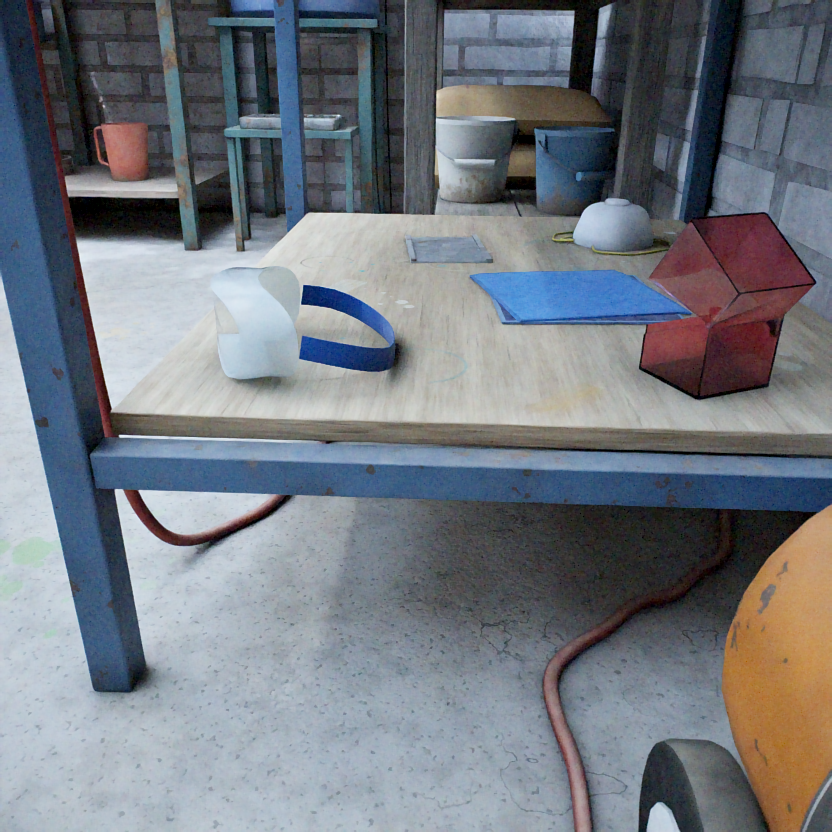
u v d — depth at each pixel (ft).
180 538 2.649
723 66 4.043
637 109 4.767
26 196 1.567
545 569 2.685
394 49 8.218
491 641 2.346
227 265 6.643
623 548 2.808
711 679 2.212
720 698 2.145
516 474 1.801
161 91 8.493
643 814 1.596
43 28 7.987
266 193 8.607
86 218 8.537
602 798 1.848
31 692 2.136
